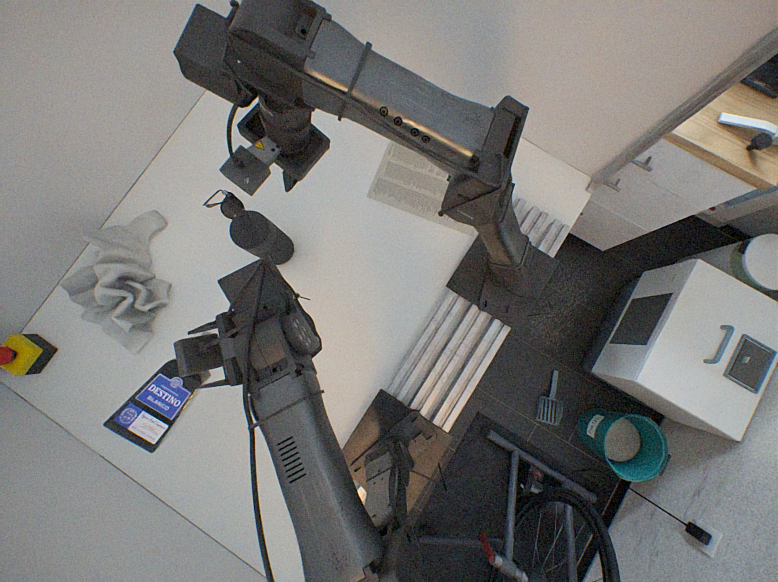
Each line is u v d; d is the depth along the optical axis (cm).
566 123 70.7
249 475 73.0
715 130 84.1
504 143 30.8
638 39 50.1
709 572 102.3
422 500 149.3
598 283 160.1
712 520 109.1
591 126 67.9
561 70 61.1
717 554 102.9
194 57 31.3
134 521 64.8
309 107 34.7
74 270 78.9
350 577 24.6
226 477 73.0
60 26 54.8
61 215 71.0
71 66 58.9
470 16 62.0
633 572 122.9
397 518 34.6
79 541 56.2
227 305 77.5
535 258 73.3
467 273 73.1
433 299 77.2
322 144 45.2
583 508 110.7
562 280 160.5
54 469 64.9
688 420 123.8
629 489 143.0
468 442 151.6
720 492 111.4
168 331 76.9
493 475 149.8
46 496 59.6
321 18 27.1
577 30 53.8
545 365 155.8
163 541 64.6
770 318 116.5
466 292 72.6
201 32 31.5
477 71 72.0
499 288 71.6
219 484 72.8
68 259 77.6
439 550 146.3
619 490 146.5
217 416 74.5
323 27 27.1
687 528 110.9
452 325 76.4
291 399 29.5
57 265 76.1
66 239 74.7
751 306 117.1
